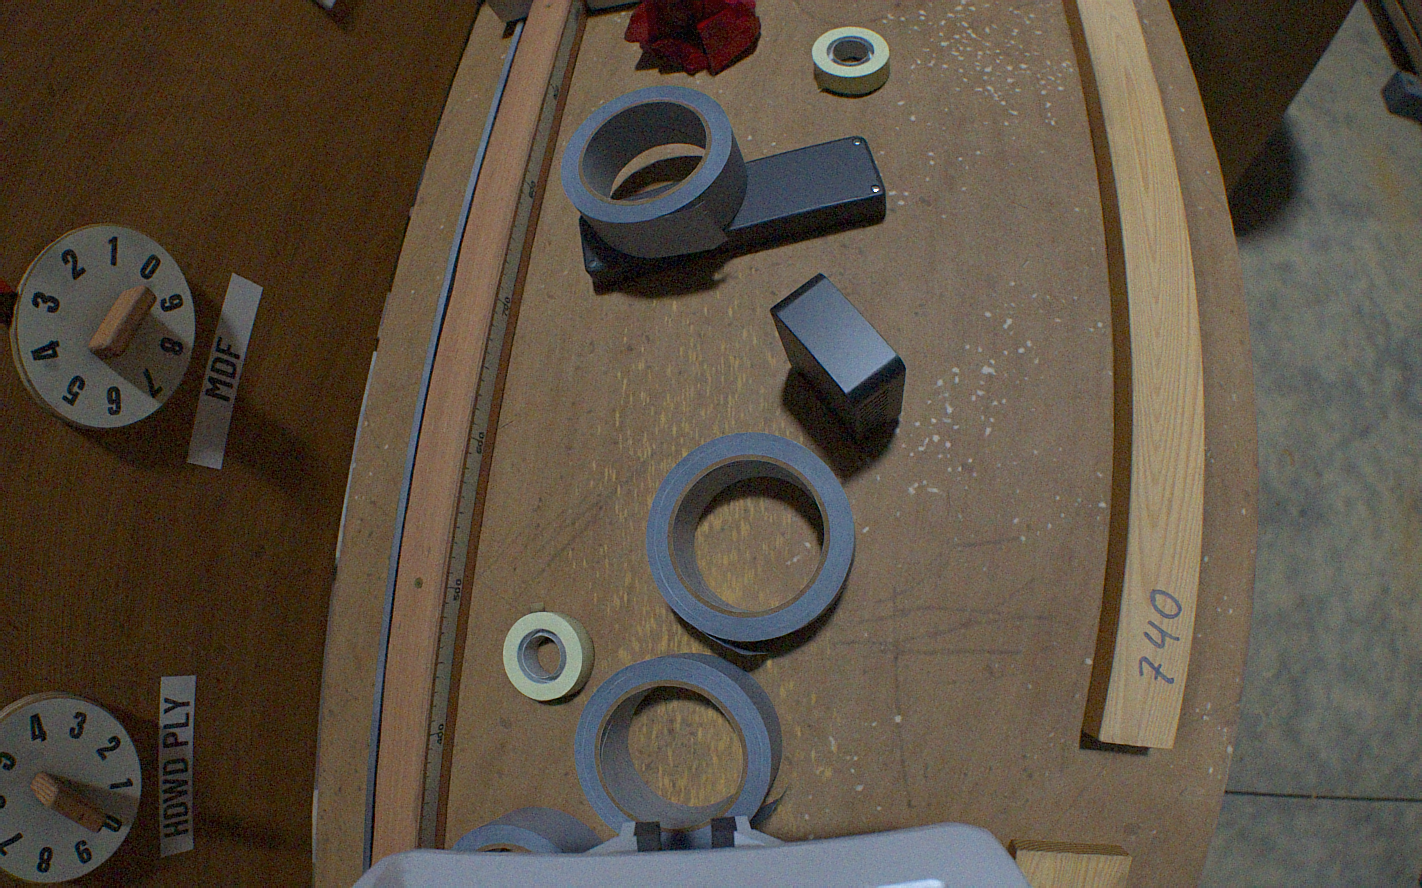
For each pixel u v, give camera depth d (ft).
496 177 1.432
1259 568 2.964
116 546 1.043
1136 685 0.881
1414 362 2.459
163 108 0.928
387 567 1.565
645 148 1.314
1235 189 3.064
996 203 1.120
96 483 0.988
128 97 0.851
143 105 0.886
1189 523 0.867
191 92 0.971
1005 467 1.091
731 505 1.273
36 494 0.874
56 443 0.899
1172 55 0.956
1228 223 0.921
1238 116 2.102
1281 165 2.890
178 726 1.199
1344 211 2.677
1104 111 0.942
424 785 1.355
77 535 0.961
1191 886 0.863
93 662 1.006
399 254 1.753
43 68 0.676
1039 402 1.074
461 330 1.412
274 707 1.466
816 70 1.249
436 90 1.651
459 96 1.677
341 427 1.593
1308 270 2.840
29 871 0.816
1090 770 0.978
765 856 0.610
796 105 1.295
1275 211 2.935
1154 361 0.905
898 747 1.117
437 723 1.384
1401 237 2.456
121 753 1.032
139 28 0.811
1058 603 1.034
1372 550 2.603
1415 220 2.379
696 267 1.347
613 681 1.169
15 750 0.818
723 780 1.226
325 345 1.494
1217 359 0.935
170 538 1.162
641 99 1.175
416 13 1.481
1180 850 0.885
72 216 0.830
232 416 1.273
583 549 1.379
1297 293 2.884
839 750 1.156
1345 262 2.700
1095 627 1.004
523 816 1.281
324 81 1.277
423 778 1.350
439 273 1.605
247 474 1.335
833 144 1.171
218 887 1.285
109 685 1.040
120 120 0.854
